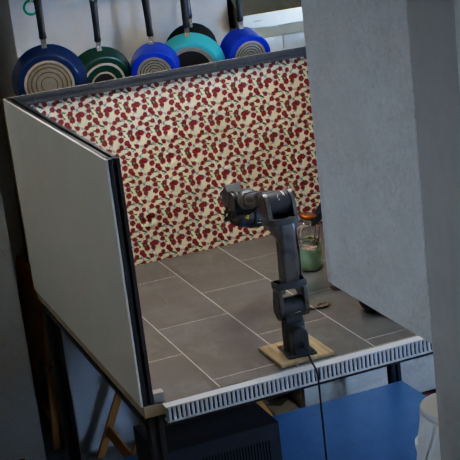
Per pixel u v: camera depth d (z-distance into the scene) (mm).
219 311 3842
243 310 3827
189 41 4541
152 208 4358
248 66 4372
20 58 4383
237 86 4374
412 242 1828
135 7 4742
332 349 3450
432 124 1702
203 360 3480
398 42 1744
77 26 4679
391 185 1853
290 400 5150
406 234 1841
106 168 3046
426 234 1783
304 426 4547
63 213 3594
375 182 1901
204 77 4321
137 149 4290
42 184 3781
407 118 1765
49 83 4384
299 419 4608
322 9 1948
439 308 1792
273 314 3764
